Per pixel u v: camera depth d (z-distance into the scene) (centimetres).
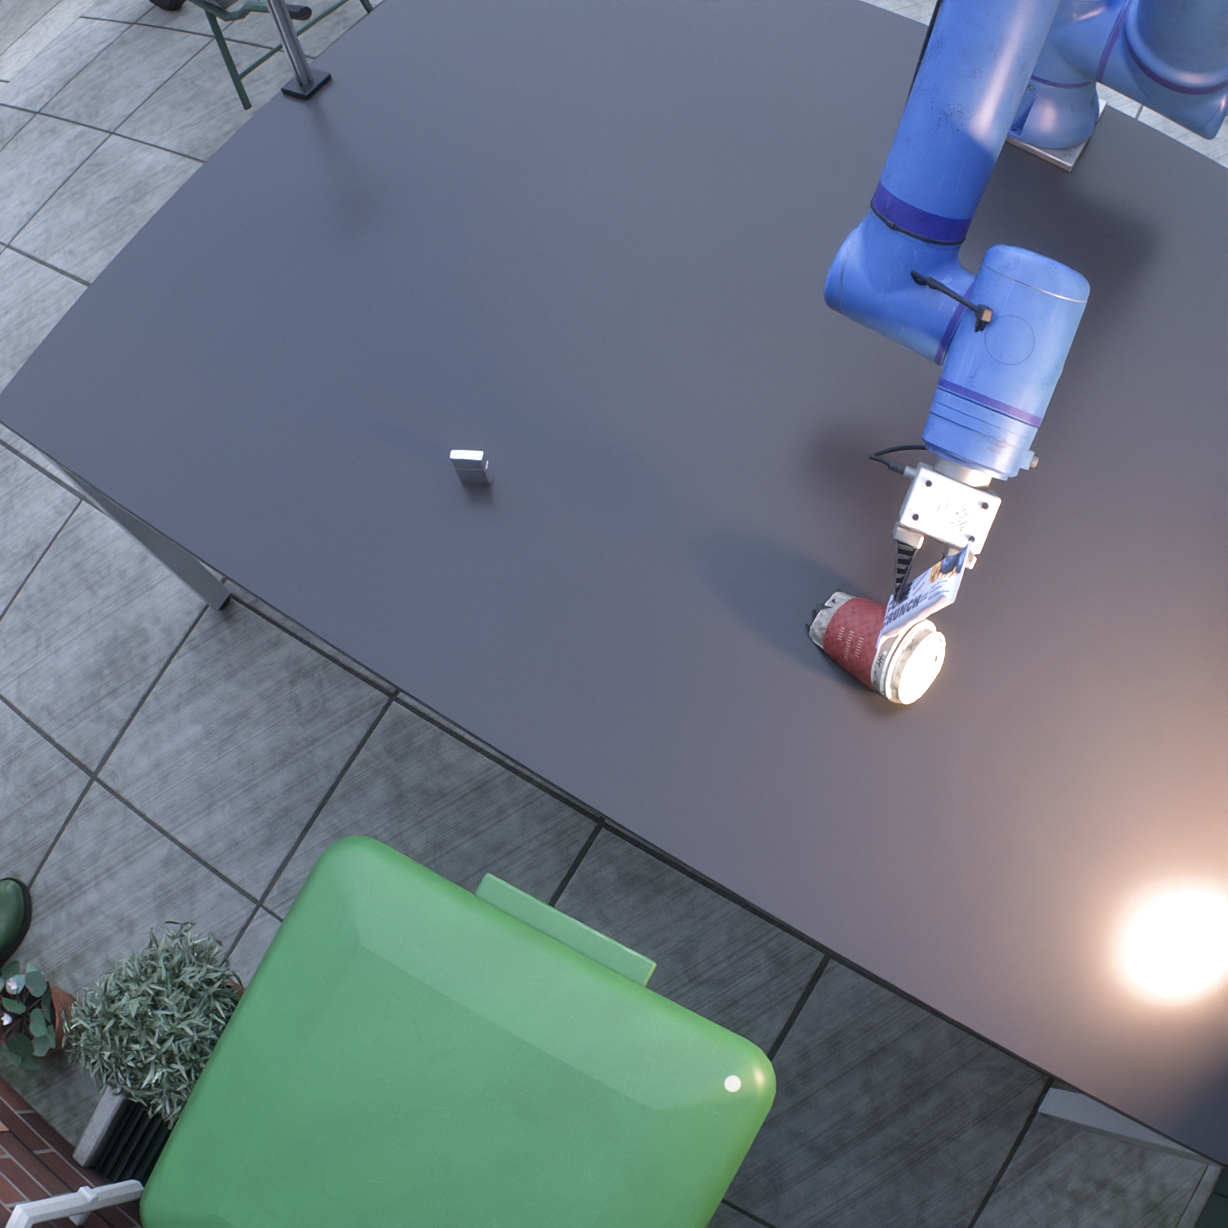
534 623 110.8
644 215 127.9
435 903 91.6
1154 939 98.4
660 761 105.8
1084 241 125.6
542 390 119.9
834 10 141.6
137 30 262.5
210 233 130.9
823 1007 170.6
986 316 81.9
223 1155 83.9
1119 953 98.1
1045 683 107.1
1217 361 119.5
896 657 100.5
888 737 105.9
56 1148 158.4
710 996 171.8
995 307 82.3
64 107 252.2
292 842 181.8
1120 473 114.6
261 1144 83.9
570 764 106.0
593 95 135.9
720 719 107.0
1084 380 118.6
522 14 143.1
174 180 235.6
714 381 119.5
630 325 122.4
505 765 185.3
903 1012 169.8
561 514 114.7
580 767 105.9
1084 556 111.5
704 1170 83.7
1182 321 121.4
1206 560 111.0
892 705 106.9
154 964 139.2
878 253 94.0
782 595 111.0
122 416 121.7
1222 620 108.7
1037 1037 96.0
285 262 128.1
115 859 181.4
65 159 243.2
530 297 124.3
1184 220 127.1
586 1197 82.3
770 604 110.7
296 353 123.2
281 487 117.2
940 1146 162.4
